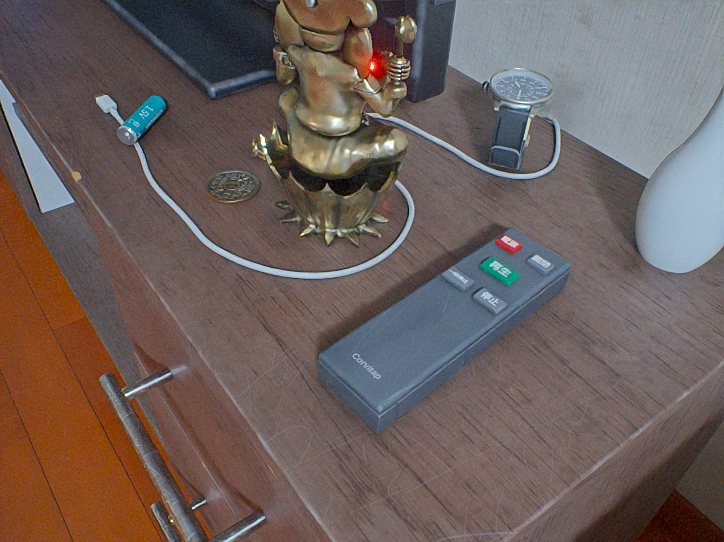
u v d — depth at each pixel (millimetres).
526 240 376
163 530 551
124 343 805
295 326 349
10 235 1048
